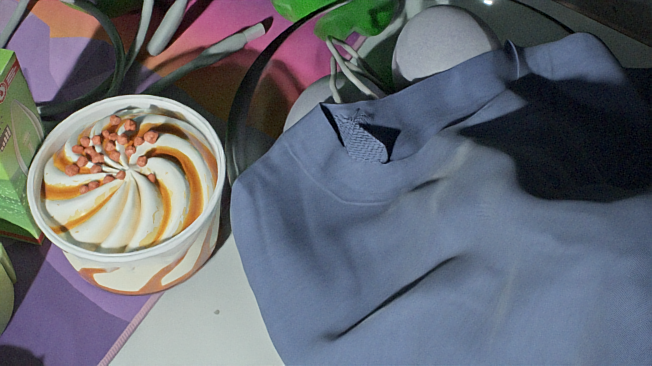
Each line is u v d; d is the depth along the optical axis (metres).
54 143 0.483
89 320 0.480
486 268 0.364
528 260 0.338
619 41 0.579
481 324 0.353
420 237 0.411
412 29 0.501
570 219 0.331
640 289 0.296
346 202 0.454
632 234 0.307
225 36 0.583
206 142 0.486
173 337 0.478
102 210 0.450
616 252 0.307
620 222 0.314
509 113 0.463
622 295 0.299
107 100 0.493
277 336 0.416
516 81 0.494
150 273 0.465
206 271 0.498
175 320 0.483
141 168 0.460
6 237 0.508
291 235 0.437
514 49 0.504
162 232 0.455
